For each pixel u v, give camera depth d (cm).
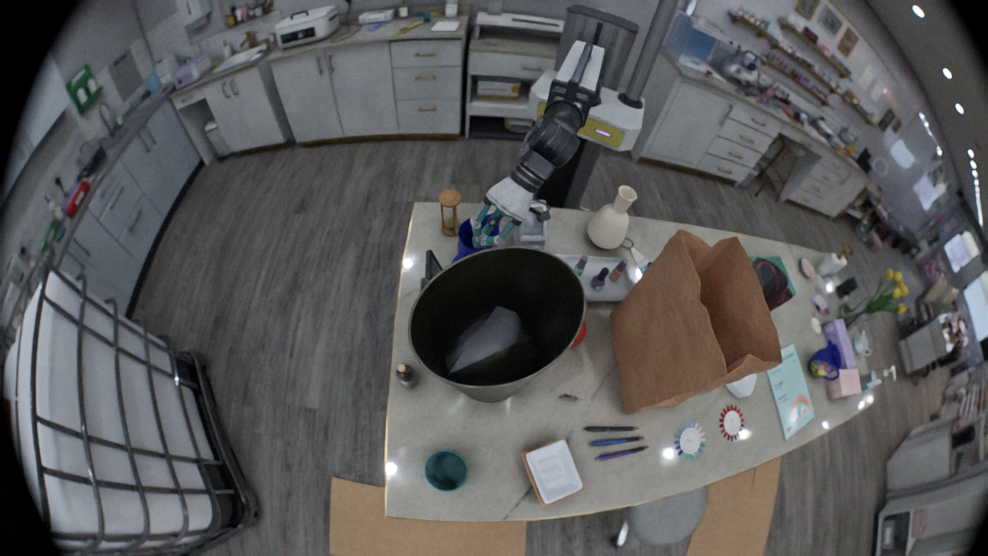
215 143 179.2
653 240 96.0
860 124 184.3
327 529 102.6
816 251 113.3
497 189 57.3
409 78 169.5
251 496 96.2
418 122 201.2
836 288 103.6
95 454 24.4
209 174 186.9
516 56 166.0
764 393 75.9
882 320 216.3
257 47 141.5
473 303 62.1
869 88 141.0
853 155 196.1
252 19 125.9
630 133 83.4
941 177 173.5
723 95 168.2
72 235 53.7
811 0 100.5
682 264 50.4
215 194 177.6
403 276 79.6
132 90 92.4
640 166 236.5
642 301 64.5
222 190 180.0
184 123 144.8
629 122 83.2
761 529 116.3
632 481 62.7
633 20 168.5
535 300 61.2
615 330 76.8
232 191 180.4
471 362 63.0
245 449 110.2
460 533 112.5
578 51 71.4
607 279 86.3
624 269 87.6
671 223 101.0
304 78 152.2
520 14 168.2
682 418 70.8
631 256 91.6
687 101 178.5
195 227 161.7
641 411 70.8
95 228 75.2
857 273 241.8
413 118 197.7
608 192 215.3
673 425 69.8
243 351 132.7
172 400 81.1
